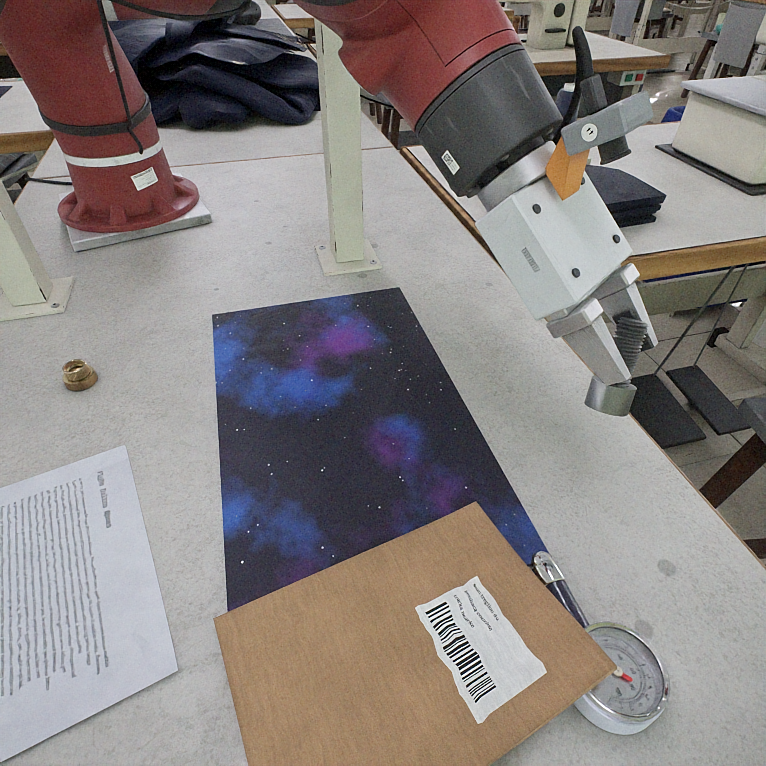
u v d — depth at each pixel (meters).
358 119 0.589
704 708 0.312
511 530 0.399
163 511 0.415
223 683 0.322
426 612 0.348
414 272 0.695
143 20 1.252
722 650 0.337
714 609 0.357
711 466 1.395
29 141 1.153
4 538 0.396
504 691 0.304
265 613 0.347
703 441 1.462
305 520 0.406
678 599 0.362
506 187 0.324
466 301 0.642
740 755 0.294
